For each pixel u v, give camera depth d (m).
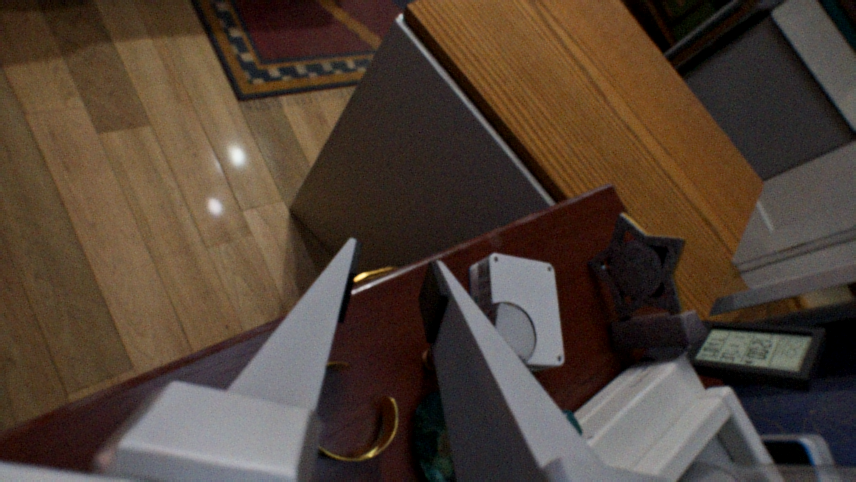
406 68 0.835
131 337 1.118
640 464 0.335
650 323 0.420
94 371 1.064
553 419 0.064
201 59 1.441
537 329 0.378
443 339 0.111
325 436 0.307
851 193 2.022
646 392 0.370
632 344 0.435
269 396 0.051
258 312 1.274
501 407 0.067
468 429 0.078
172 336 1.159
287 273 1.347
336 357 0.328
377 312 0.354
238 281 1.276
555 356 0.377
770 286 0.989
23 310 1.043
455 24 0.825
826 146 1.420
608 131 0.935
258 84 1.499
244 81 1.479
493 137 0.808
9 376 0.996
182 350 1.159
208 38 1.476
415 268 0.382
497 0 0.907
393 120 0.930
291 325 0.070
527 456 0.056
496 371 0.075
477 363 0.083
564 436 0.061
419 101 0.861
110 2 1.367
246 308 1.263
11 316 1.030
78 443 0.249
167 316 1.168
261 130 1.457
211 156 1.355
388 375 0.341
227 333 1.220
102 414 0.257
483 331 0.093
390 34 0.813
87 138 1.218
